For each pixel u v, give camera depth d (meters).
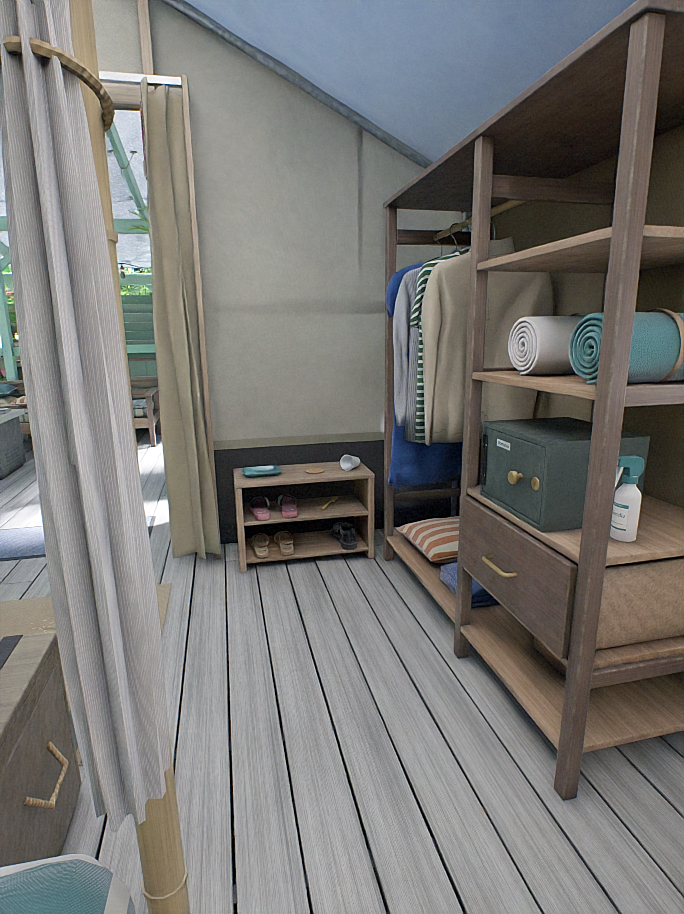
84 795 1.265
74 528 0.408
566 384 1.169
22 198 0.355
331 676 1.702
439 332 1.817
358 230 2.549
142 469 4.381
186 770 1.338
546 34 1.521
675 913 0.984
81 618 0.418
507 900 1.016
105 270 0.408
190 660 1.796
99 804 0.481
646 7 0.841
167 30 2.191
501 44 1.633
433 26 1.680
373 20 1.771
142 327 5.742
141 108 2.104
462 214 2.610
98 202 0.398
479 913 0.994
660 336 1.092
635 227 0.932
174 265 2.242
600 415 1.026
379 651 1.833
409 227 2.601
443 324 1.803
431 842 1.138
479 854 1.109
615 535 1.205
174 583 2.357
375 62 1.992
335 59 2.100
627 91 0.902
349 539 2.544
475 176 1.445
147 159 2.061
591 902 1.008
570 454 1.222
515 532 1.341
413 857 1.105
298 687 1.651
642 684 1.443
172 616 2.079
